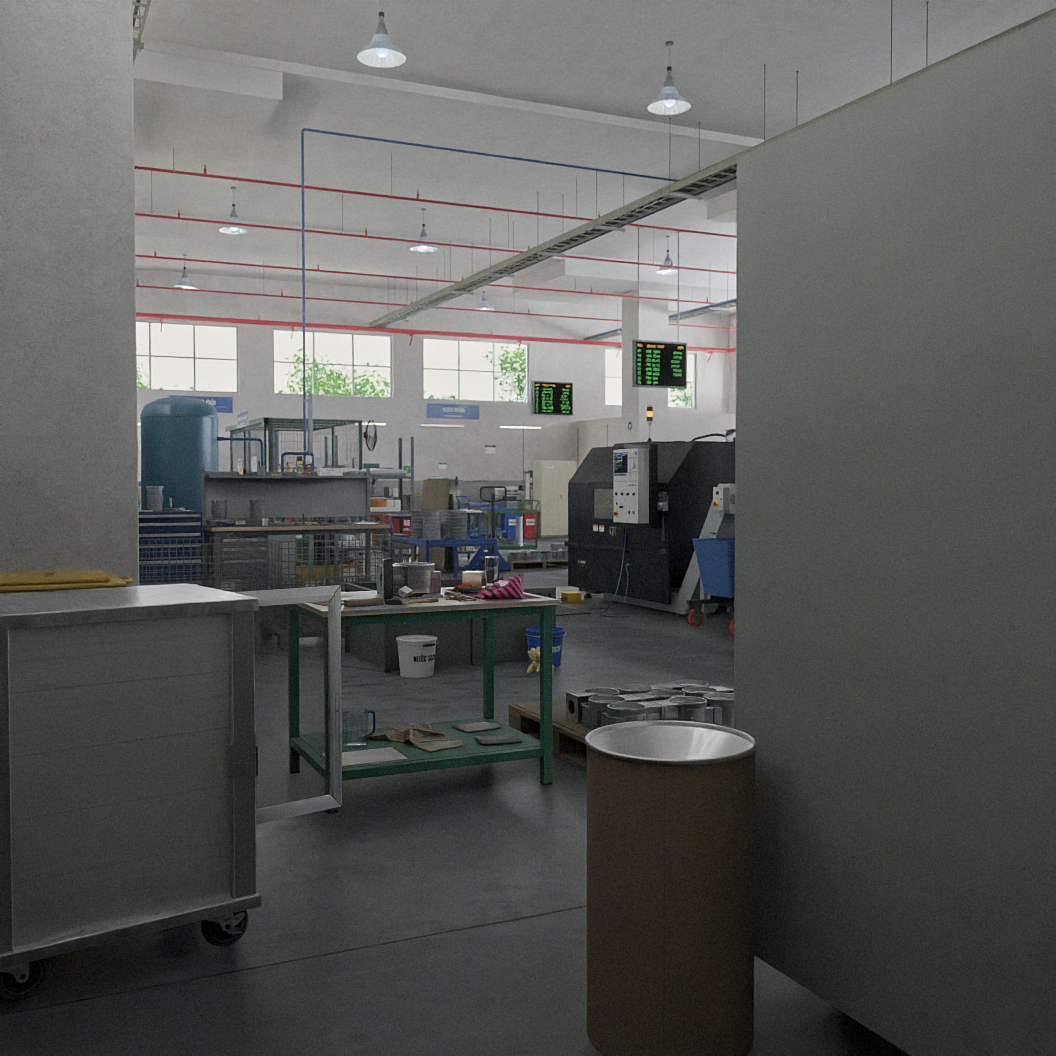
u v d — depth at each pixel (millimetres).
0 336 5066
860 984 2287
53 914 2658
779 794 2523
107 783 2726
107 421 5273
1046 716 1863
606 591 11289
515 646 7727
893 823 2194
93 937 2684
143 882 2785
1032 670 1887
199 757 2864
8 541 5103
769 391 2536
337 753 3697
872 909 2251
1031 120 1874
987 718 1977
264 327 26021
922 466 2110
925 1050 2124
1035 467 1876
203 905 2864
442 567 15325
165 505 11341
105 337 5259
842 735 2326
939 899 2086
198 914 2840
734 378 31483
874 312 2223
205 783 2875
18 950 2589
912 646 2140
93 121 5210
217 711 2890
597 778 2414
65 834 2670
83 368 5221
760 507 2573
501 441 28717
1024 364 1894
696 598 10118
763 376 2555
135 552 5343
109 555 5293
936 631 2084
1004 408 1933
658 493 10347
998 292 1942
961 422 2022
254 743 2926
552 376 29300
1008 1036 1944
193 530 10436
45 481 5163
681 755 2612
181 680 2831
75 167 5182
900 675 2171
